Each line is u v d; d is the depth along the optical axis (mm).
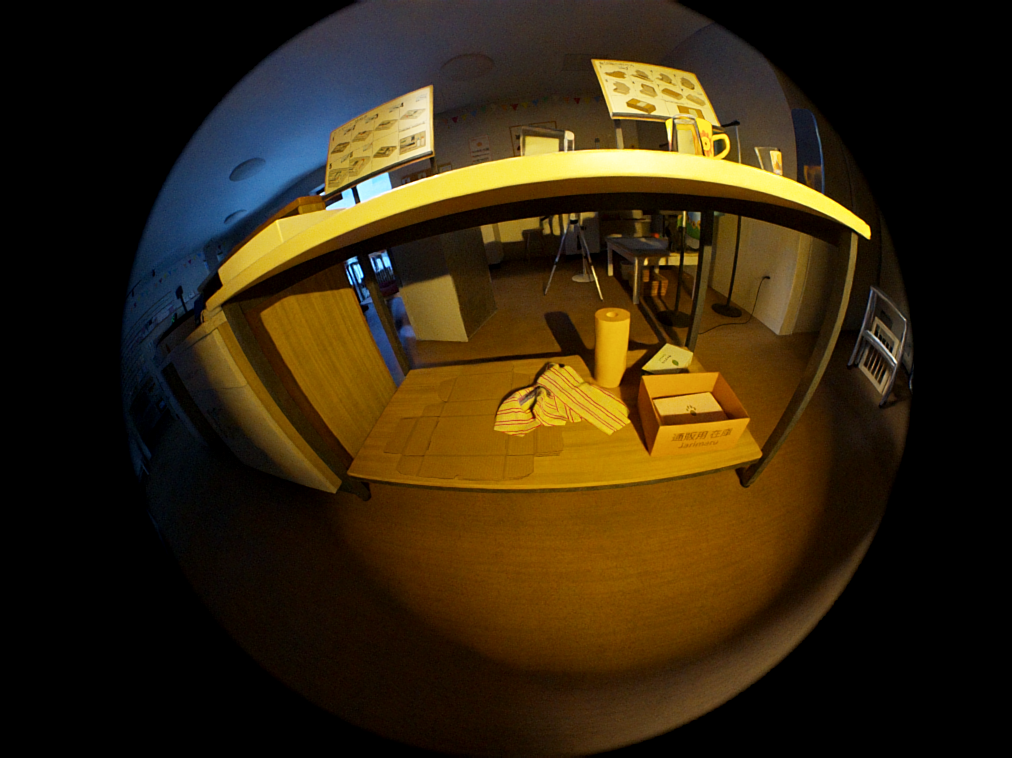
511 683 302
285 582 467
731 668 163
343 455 788
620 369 817
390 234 808
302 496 782
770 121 592
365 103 1634
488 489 633
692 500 608
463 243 1472
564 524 645
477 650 381
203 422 943
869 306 508
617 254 3248
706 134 260
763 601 283
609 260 2361
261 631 253
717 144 1129
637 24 672
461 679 311
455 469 665
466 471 656
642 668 278
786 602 232
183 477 767
